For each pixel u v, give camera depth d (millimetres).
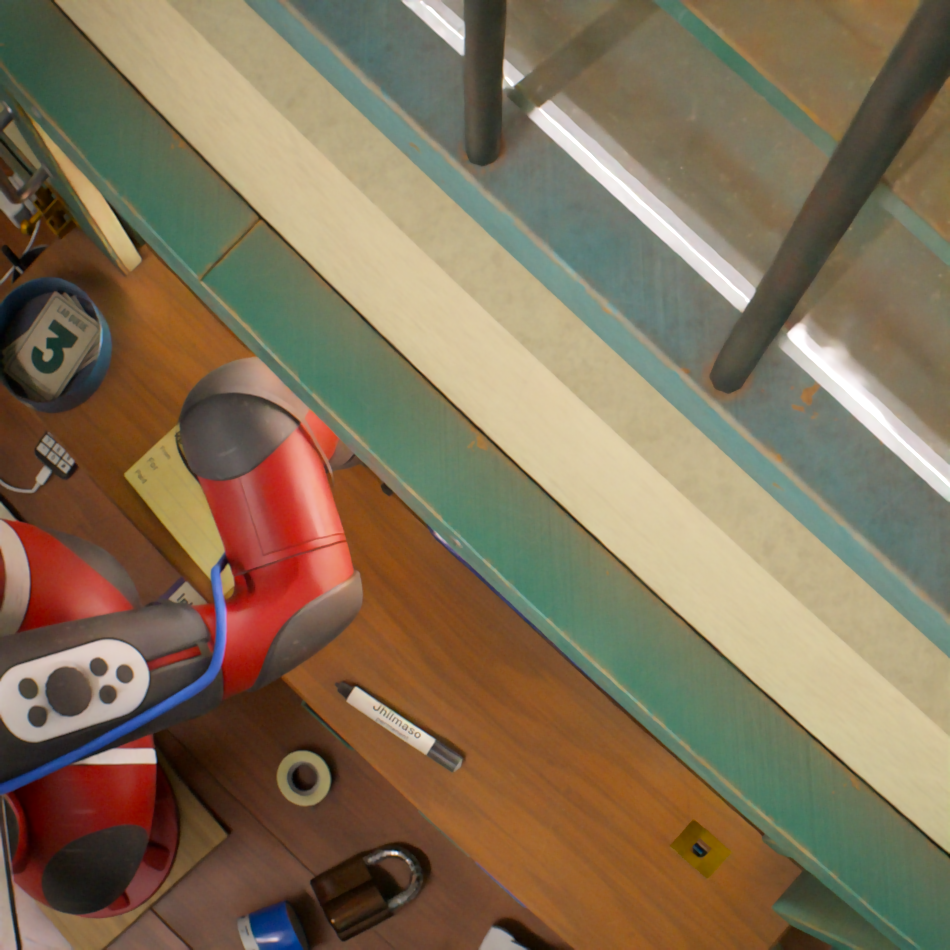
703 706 782
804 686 705
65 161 1152
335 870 1563
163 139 798
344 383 787
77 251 1416
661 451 586
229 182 801
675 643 787
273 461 1078
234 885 1556
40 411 1374
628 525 707
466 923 1592
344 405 785
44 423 1375
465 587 1413
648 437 586
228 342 1424
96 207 1258
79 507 1616
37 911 1504
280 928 1499
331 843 1586
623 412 587
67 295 1397
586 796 1389
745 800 775
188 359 1414
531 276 593
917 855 783
